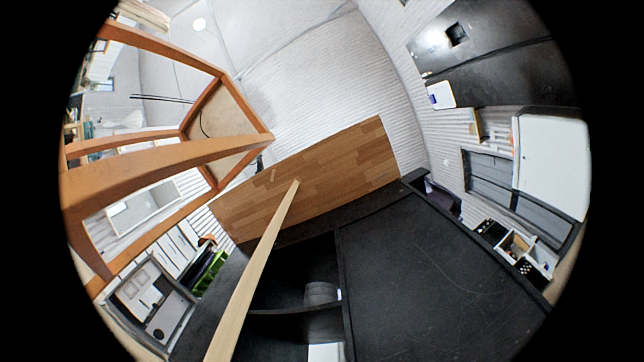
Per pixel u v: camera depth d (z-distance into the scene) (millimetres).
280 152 3659
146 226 921
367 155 682
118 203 612
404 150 3048
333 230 583
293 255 622
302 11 2248
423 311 174
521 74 272
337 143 667
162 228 311
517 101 397
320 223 678
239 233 802
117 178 59
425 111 2375
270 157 3729
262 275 496
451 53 749
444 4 667
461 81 831
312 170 699
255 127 606
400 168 3211
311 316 292
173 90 2665
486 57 491
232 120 628
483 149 1355
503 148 997
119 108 1426
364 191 729
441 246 283
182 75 2644
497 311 71
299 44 2613
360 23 2194
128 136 271
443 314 144
